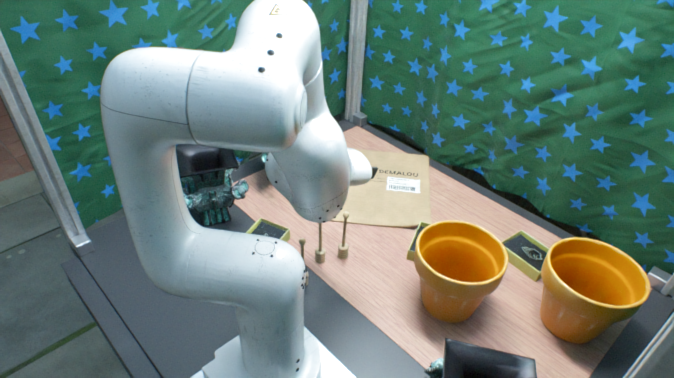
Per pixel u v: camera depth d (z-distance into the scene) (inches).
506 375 22.31
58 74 30.53
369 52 46.61
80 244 34.03
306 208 22.41
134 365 28.07
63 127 32.25
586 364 28.93
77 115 32.61
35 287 67.66
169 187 18.08
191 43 36.07
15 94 27.90
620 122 32.79
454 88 40.96
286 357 22.13
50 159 30.81
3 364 58.38
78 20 29.97
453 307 29.19
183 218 19.50
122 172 16.32
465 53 38.83
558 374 28.33
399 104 48.02
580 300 26.58
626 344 30.24
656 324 31.54
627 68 30.91
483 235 30.66
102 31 31.01
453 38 39.11
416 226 38.17
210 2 35.02
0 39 25.92
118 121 15.14
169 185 18.05
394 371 28.15
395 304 31.95
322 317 31.00
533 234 37.89
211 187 35.56
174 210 18.73
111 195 37.44
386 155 45.85
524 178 40.76
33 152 29.88
